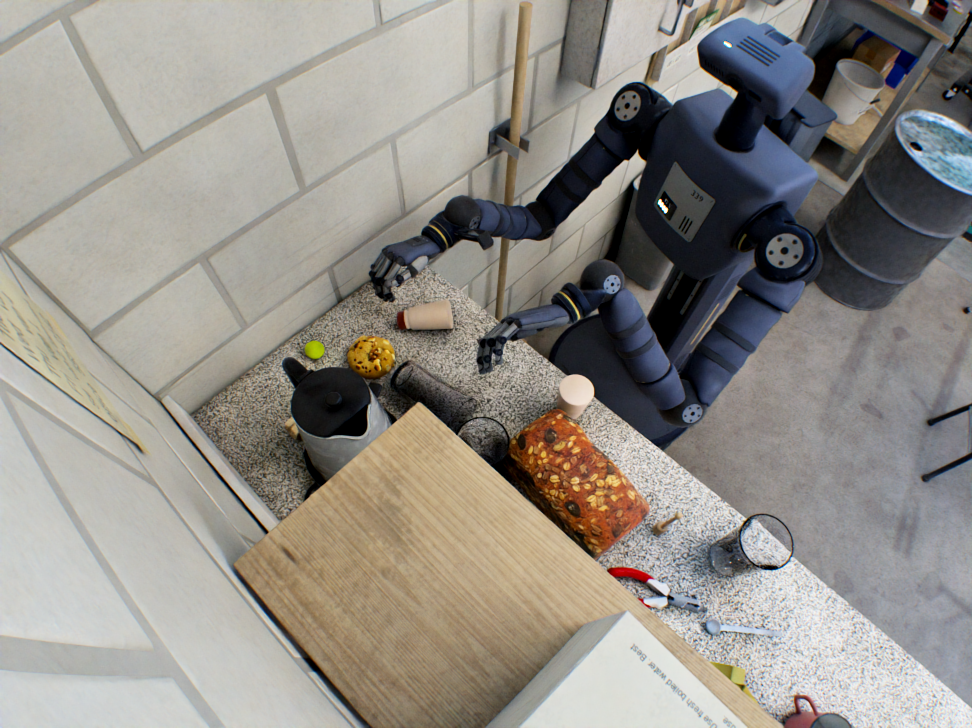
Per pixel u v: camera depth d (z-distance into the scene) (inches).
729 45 31.12
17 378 12.34
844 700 32.24
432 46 34.88
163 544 13.30
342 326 44.37
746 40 30.87
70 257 25.75
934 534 72.97
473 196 50.77
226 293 35.85
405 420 20.15
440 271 55.19
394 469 19.25
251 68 26.69
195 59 24.17
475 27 36.45
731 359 38.32
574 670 11.87
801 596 35.41
